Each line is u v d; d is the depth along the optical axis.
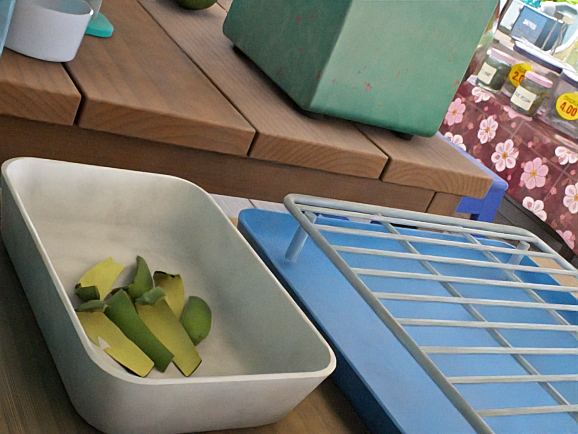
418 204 0.825
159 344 0.371
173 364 0.374
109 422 0.312
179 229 0.469
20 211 0.366
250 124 0.677
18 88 0.548
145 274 0.416
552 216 2.890
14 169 0.406
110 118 0.593
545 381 0.424
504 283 0.517
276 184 0.721
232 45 0.878
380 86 0.759
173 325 0.387
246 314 0.414
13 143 0.583
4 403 0.316
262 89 0.776
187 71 0.727
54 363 0.347
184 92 0.672
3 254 0.402
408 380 0.447
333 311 0.481
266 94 0.766
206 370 0.380
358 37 0.718
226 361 0.393
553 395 0.420
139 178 0.452
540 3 11.351
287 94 0.759
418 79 0.777
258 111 0.710
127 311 0.379
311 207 0.494
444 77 0.792
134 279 0.405
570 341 0.588
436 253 0.622
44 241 0.420
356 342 0.460
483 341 0.529
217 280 0.437
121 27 0.763
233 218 0.547
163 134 0.622
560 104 3.166
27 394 0.325
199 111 0.645
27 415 0.315
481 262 0.532
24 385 0.329
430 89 0.791
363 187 0.775
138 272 0.412
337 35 0.708
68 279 0.399
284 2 0.776
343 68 0.727
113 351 0.364
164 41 0.781
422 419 0.419
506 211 3.630
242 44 0.831
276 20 0.784
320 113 0.755
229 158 0.681
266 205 2.590
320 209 0.499
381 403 0.383
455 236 0.630
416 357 0.390
